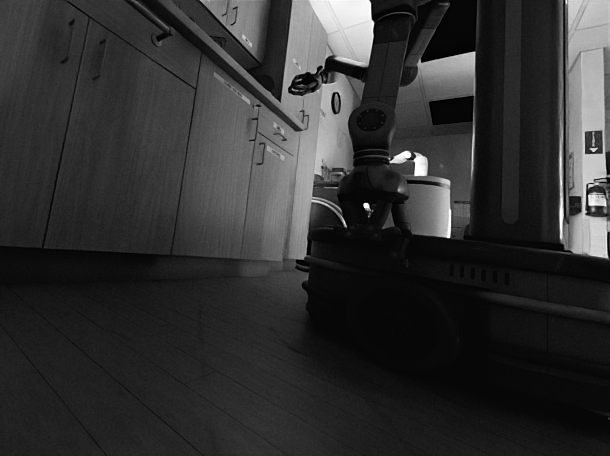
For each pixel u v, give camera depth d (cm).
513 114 59.0
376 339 57.9
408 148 625.2
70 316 56.5
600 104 313.5
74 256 83.2
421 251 53.2
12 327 47.5
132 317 61.5
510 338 46.0
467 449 34.3
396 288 56.1
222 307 81.5
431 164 593.8
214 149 115.9
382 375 52.0
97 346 45.6
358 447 31.6
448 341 49.1
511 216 56.6
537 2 59.4
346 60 148.4
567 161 59.6
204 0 151.8
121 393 34.5
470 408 44.8
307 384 44.1
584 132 317.3
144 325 58.0
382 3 67.4
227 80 121.0
